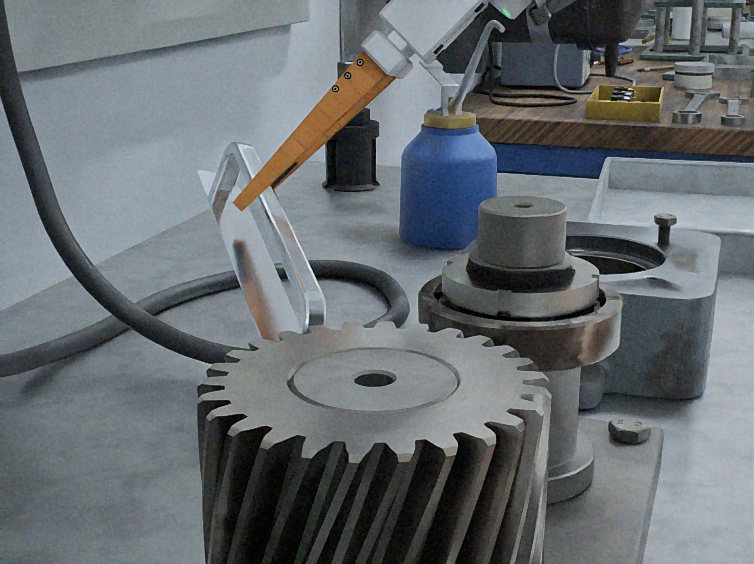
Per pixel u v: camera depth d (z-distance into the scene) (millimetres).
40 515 488
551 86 2015
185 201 1013
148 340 702
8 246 771
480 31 1349
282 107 1205
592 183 1152
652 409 597
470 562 252
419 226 907
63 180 827
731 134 1603
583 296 436
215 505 261
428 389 270
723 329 720
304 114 1267
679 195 1083
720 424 579
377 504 239
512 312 429
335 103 546
